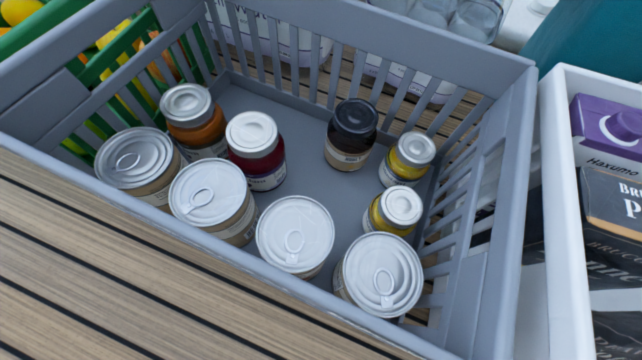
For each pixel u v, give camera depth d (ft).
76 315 1.015
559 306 0.540
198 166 0.920
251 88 1.508
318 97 1.592
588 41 0.998
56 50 0.733
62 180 1.246
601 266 0.775
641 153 0.729
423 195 1.324
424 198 1.317
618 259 0.714
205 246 0.508
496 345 0.471
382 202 0.984
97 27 0.803
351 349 1.033
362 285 0.787
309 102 1.402
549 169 0.695
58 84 0.769
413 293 0.788
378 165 1.382
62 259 1.097
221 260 1.074
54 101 0.777
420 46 0.911
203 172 0.910
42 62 0.716
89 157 1.280
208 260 1.138
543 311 0.587
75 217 1.176
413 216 0.973
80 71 0.902
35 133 0.766
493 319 0.503
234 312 1.059
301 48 1.439
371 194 1.305
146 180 0.882
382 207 0.976
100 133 1.241
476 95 1.699
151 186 0.893
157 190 0.927
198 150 1.154
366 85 1.666
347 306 0.475
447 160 1.236
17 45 0.718
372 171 1.363
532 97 0.747
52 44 0.720
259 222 0.836
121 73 0.928
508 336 0.473
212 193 0.871
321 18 0.978
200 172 0.909
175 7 1.018
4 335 0.971
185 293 1.076
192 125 1.040
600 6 0.937
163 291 1.073
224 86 1.505
